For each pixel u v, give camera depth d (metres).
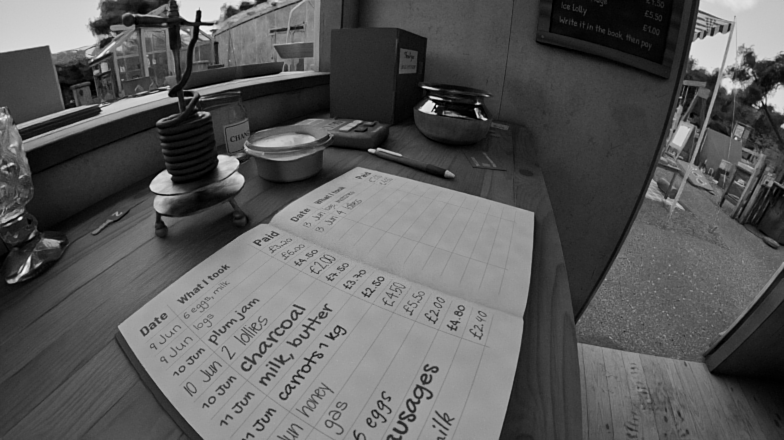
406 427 0.102
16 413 0.059
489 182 0.364
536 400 0.120
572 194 0.790
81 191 0.238
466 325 0.152
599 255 0.835
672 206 2.444
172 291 0.153
